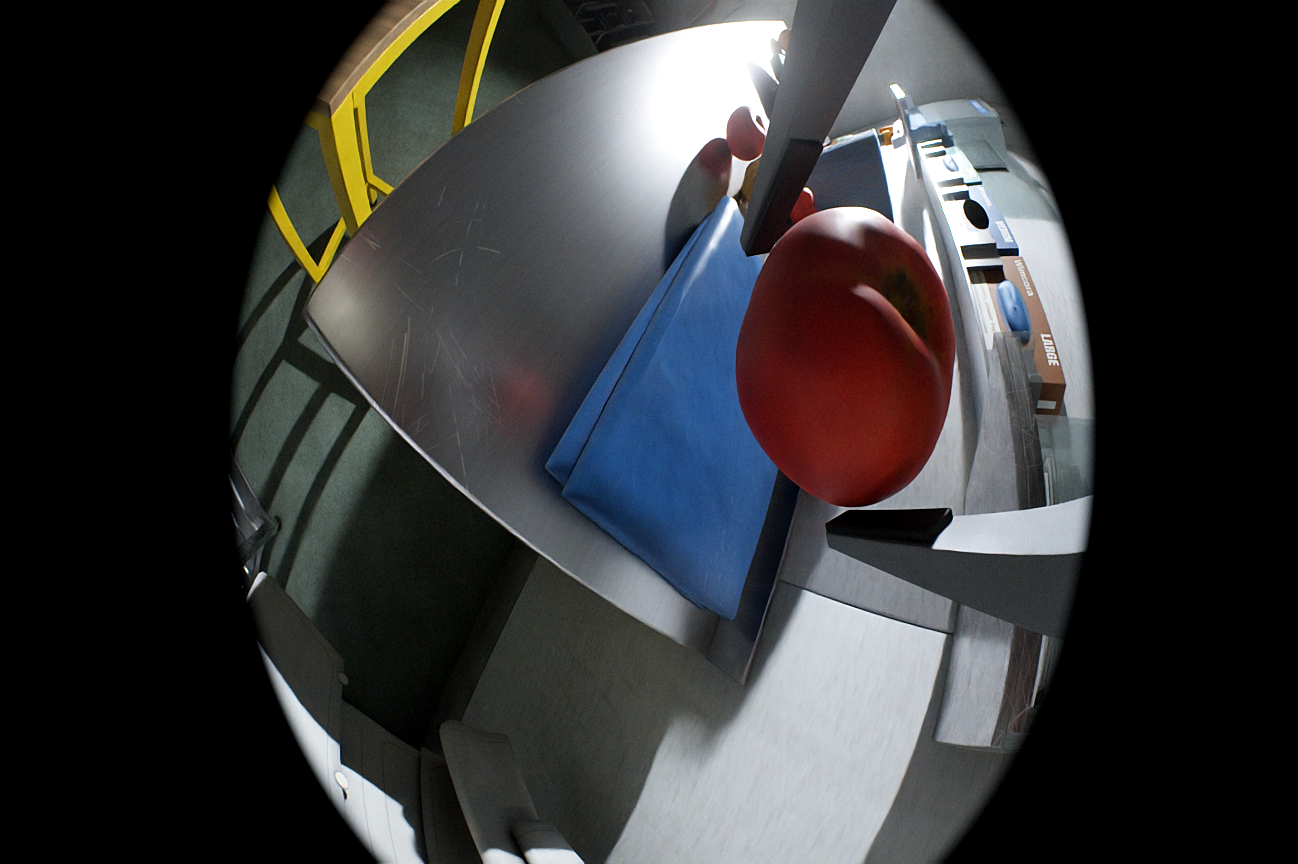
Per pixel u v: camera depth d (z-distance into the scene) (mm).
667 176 277
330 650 167
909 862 95
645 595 275
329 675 145
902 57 630
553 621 600
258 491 333
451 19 566
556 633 573
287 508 425
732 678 326
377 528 647
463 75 274
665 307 214
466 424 166
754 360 61
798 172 54
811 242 53
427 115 628
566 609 595
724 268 251
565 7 755
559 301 207
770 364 56
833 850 155
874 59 724
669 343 209
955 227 320
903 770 160
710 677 344
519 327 187
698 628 336
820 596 313
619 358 219
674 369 212
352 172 140
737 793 245
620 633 473
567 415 215
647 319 234
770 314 56
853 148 414
